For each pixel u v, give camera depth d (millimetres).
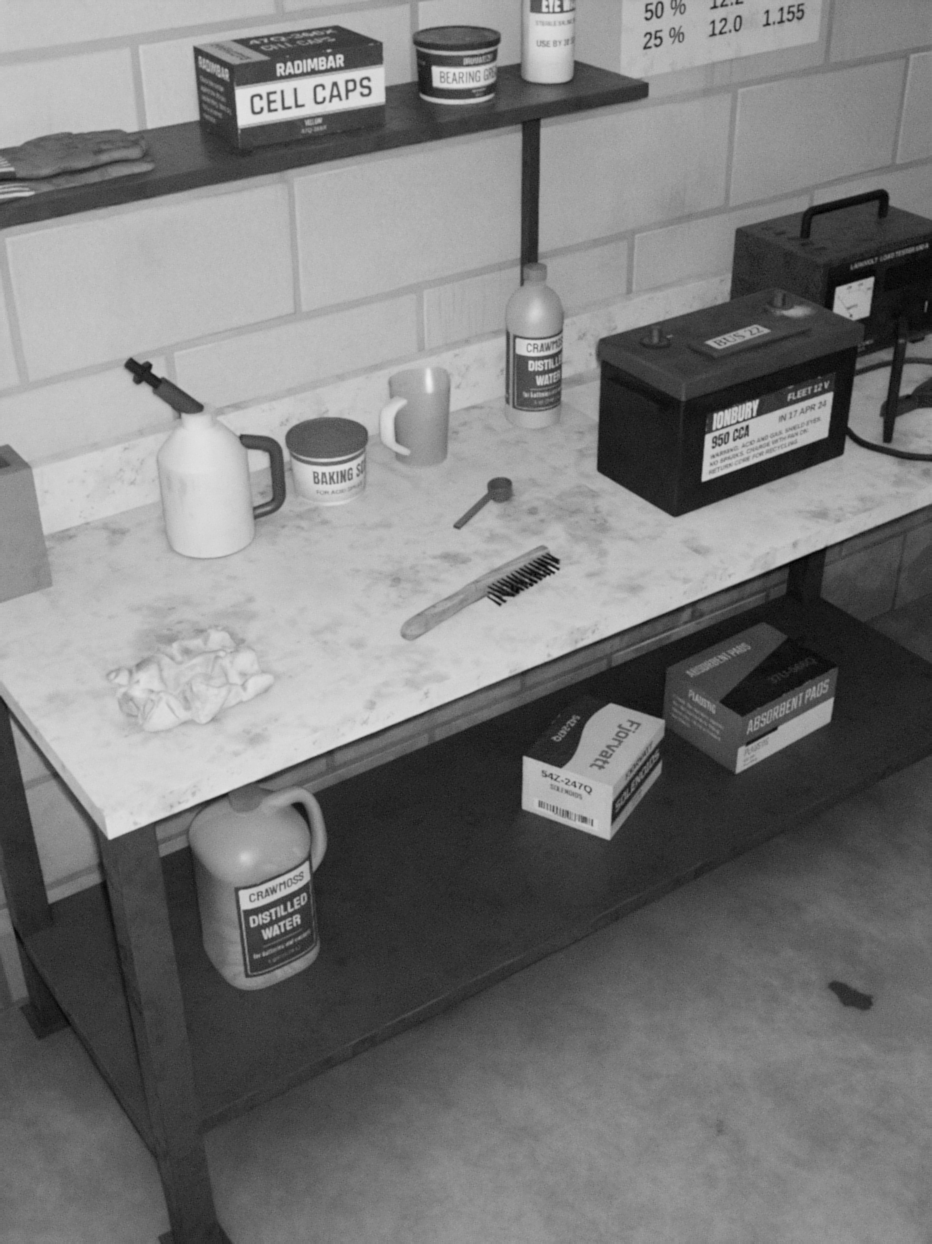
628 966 2527
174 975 1798
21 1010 2447
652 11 2299
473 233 2301
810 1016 2431
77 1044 2394
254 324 2156
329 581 1973
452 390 2372
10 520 1891
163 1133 1919
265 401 2192
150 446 2110
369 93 1906
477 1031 2413
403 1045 2390
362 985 2226
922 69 2697
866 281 2427
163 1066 1857
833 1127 2250
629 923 2610
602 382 2135
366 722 1743
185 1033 1853
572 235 2411
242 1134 2249
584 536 2064
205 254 2061
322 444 2113
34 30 1801
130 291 2023
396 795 2586
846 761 2652
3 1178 2184
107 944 2298
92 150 1764
